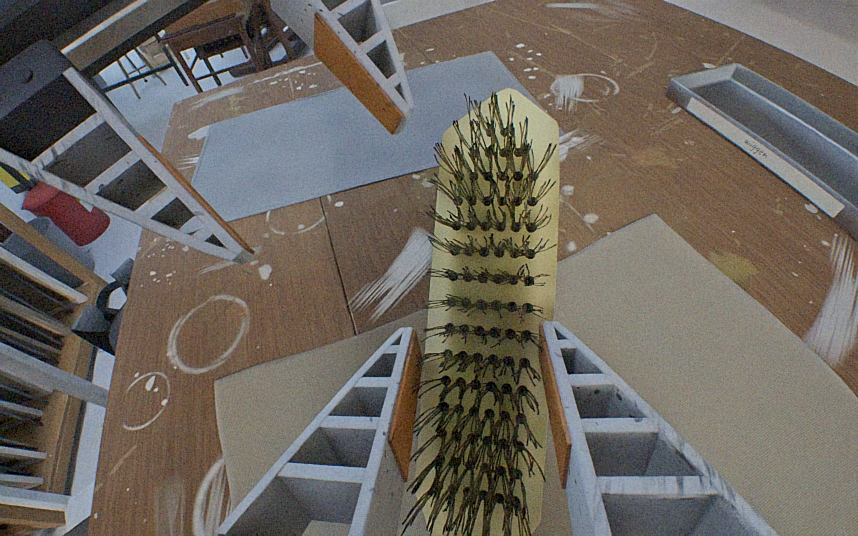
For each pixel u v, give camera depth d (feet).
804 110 1.059
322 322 0.925
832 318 0.715
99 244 6.011
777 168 0.957
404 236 1.058
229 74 9.680
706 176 1.016
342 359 0.849
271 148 1.461
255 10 7.694
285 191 1.270
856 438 0.577
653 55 1.469
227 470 0.736
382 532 0.242
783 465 0.581
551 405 0.306
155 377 0.903
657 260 0.873
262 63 9.006
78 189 0.275
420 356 0.397
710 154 1.067
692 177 1.022
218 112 1.776
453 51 1.757
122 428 0.830
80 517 2.688
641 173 1.062
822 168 0.954
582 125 1.244
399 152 1.299
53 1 0.268
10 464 3.332
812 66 1.280
